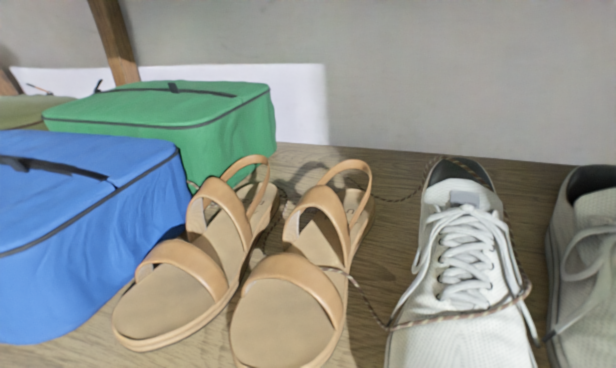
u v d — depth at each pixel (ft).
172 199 1.274
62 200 0.934
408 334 0.734
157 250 1.022
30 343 0.933
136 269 1.034
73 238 0.917
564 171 1.568
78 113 1.614
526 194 1.425
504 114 1.708
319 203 1.013
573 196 1.135
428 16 1.632
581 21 1.445
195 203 1.180
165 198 1.243
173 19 2.155
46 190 0.968
